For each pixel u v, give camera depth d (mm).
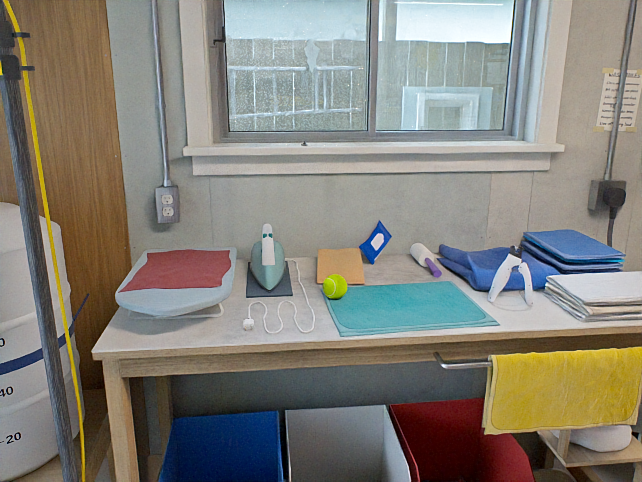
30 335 1339
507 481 1785
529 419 1293
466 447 2007
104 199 1697
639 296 1318
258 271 1553
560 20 1693
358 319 1322
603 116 1809
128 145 1662
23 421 1360
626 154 1858
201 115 1646
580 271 1623
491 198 1846
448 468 2022
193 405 1929
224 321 1317
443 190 1819
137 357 1186
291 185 1754
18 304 1301
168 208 1678
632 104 1809
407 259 1799
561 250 1649
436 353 1294
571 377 1276
